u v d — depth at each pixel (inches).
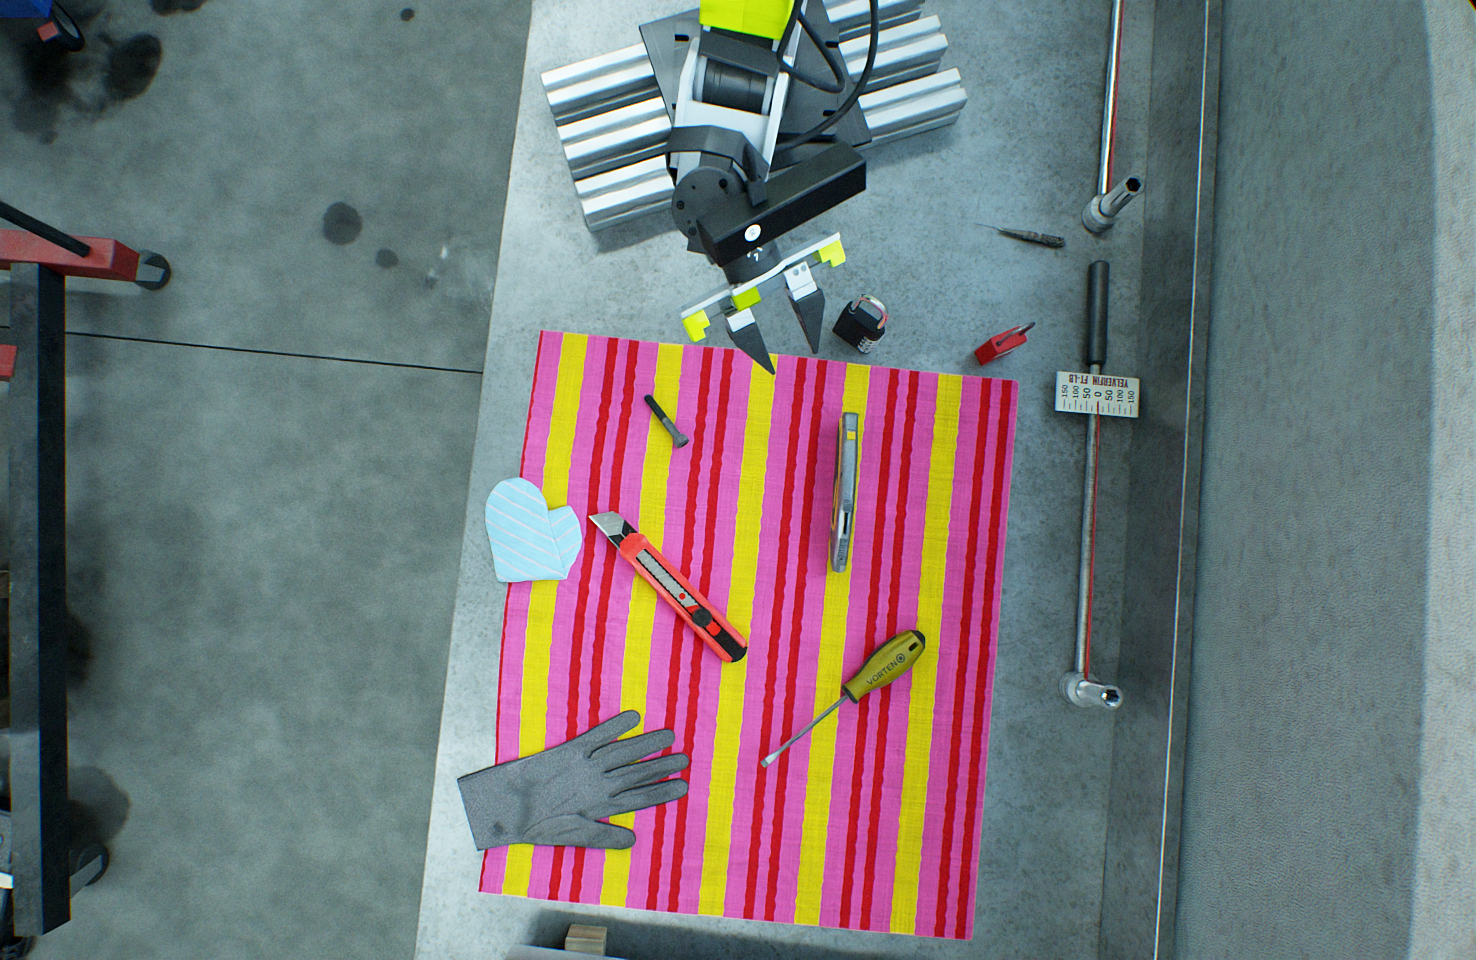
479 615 29.90
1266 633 23.54
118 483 65.57
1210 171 27.73
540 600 29.89
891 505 30.28
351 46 68.51
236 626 64.80
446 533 65.51
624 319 30.77
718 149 20.27
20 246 59.13
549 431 30.38
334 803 63.85
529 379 30.56
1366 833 19.36
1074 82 31.64
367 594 65.09
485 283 67.07
